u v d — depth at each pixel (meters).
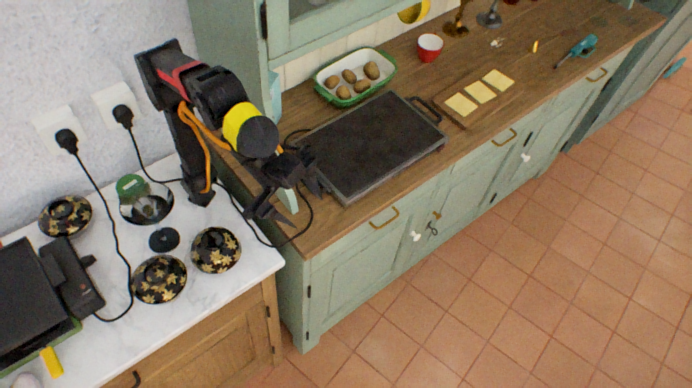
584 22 1.712
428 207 1.604
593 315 2.070
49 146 1.030
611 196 2.441
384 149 1.276
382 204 1.221
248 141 0.687
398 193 1.243
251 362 1.649
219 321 1.218
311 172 0.822
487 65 1.524
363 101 1.425
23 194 1.121
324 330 1.843
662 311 2.101
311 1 1.004
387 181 1.263
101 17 0.954
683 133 2.722
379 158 1.258
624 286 2.158
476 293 2.094
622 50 1.665
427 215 1.668
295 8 1.006
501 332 2.002
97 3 0.931
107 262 1.129
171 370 1.240
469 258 2.189
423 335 1.974
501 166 1.858
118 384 1.098
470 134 1.376
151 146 1.274
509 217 2.330
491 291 2.104
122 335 1.036
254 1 0.792
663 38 2.082
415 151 1.279
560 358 1.956
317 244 1.144
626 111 2.799
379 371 1.882
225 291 1.106
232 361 1.508
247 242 1.181
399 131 1.316
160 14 1.030
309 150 0.832
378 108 1.361
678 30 2.112
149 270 1.039
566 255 2.230
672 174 2.547
